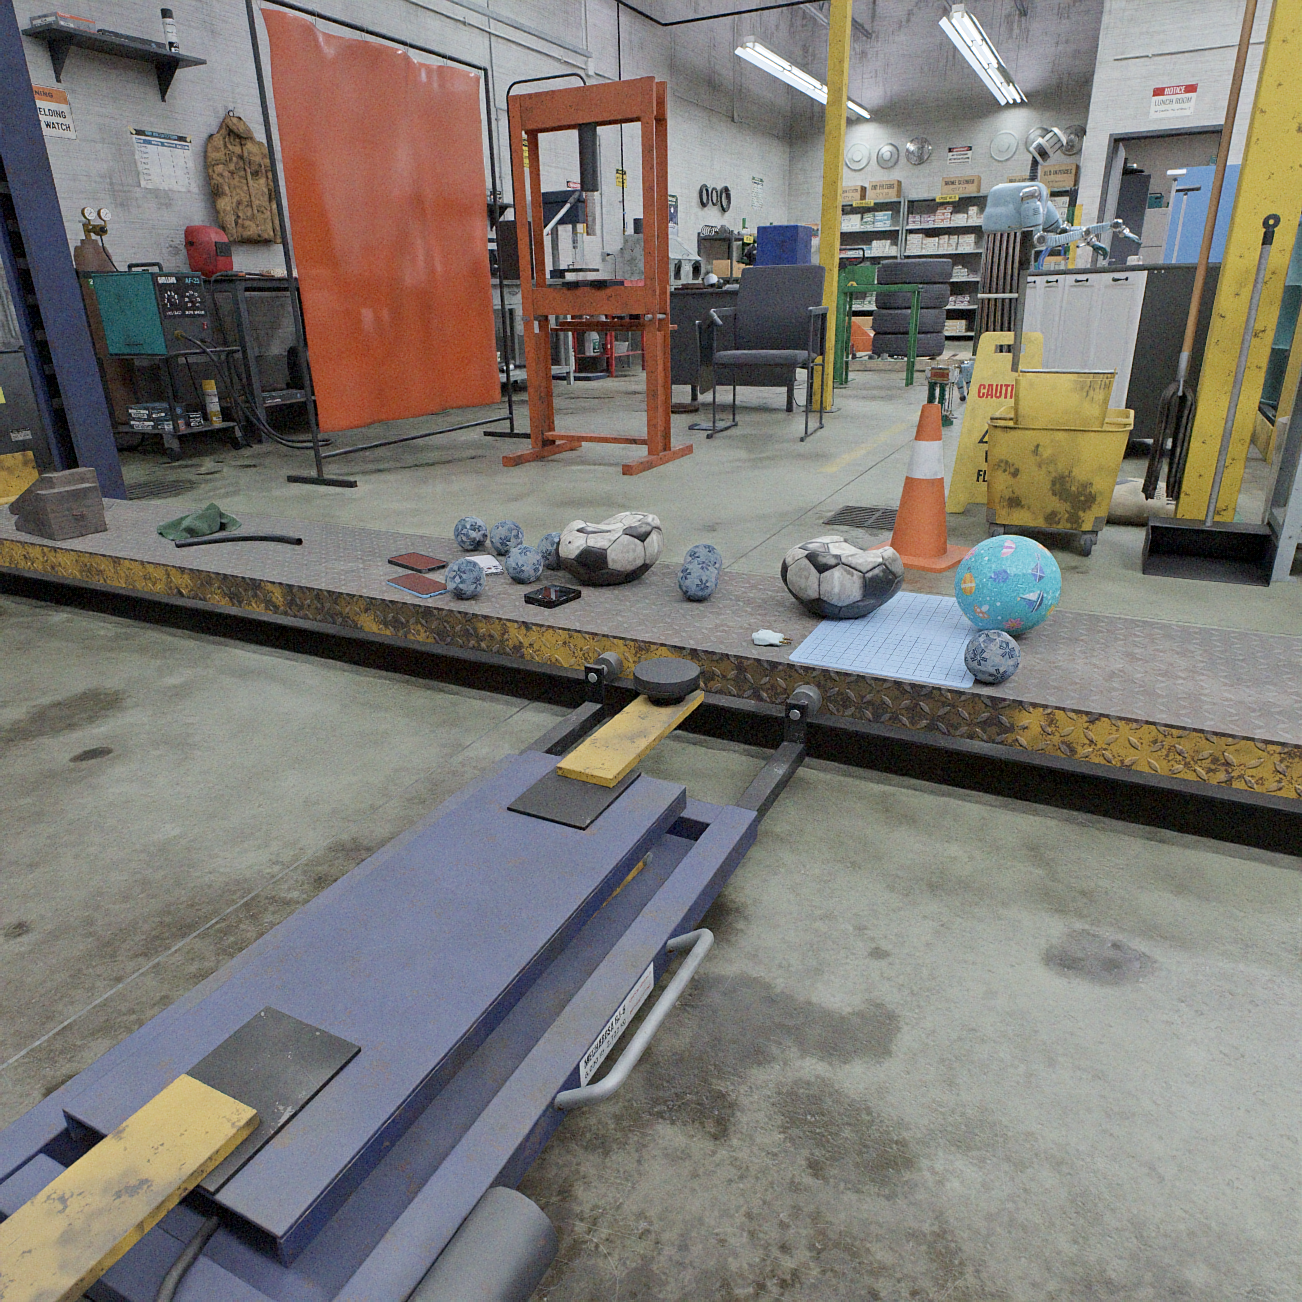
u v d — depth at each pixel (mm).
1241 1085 924
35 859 1350
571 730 1564
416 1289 640
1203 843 1323
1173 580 2492
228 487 4055
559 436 4542
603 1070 960
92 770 1606
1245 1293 734
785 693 1563
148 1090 790
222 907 1233
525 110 4037
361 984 906
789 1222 799
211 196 5637
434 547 2309
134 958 1141
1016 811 1415
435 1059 815
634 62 9807
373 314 4225
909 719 1476
